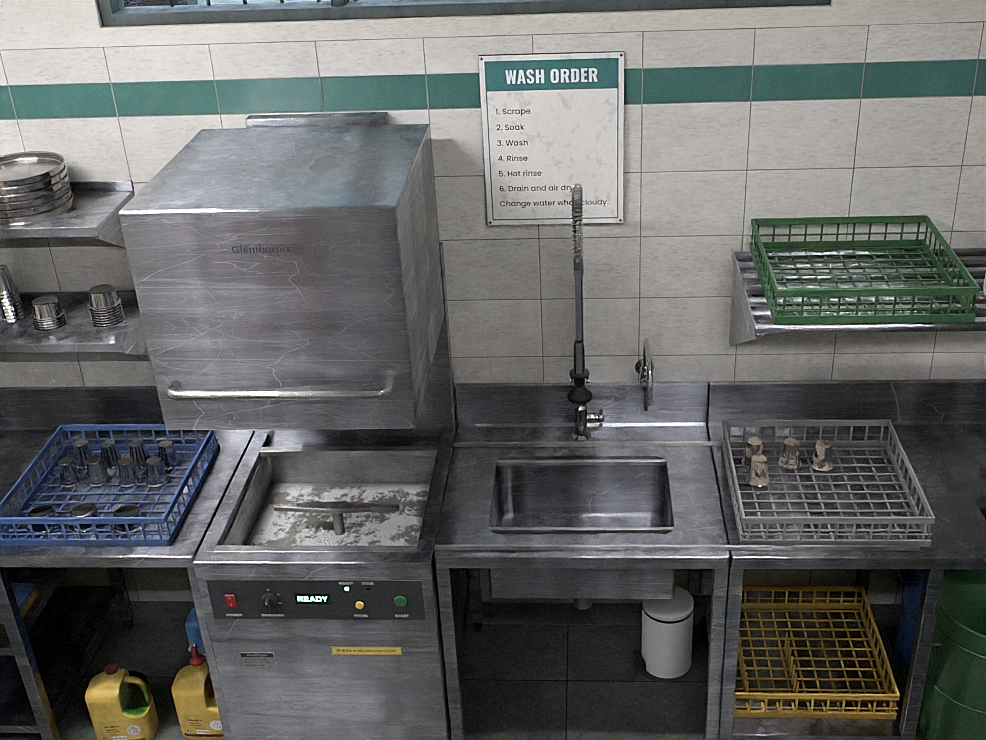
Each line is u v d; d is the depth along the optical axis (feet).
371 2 10.359
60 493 11.234
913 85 10.219
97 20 10.348
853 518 9.886
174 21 10.377
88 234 10.274
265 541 11.266
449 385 11.723
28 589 11.638
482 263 11.279
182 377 9.309
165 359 9.236
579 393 10.537
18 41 10.480
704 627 13.162
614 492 11.684
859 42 10.064
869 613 12.120
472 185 10.895
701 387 11.725
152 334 9.131
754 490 10.830
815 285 10.233
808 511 10.492
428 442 12.026
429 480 12.050
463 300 11.485
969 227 10.830
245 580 10.283
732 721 11.000
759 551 10.036
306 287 8.857
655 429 11.888
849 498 10.678
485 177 10.805
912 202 10.742
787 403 11.761
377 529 11.366
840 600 12.574
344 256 8.713
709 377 11.757
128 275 11.553
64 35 10.430
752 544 10.077
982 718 10.817
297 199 8.735
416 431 12.013
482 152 10.733
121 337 10.899
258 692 10.971
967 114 10.317
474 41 10.241
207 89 10.584
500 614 13.424
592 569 10.518
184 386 9.350
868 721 11.170
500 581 10.644
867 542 10.000
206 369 9.261
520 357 11.763
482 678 12.720
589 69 10.263
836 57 10.137
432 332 10.446
